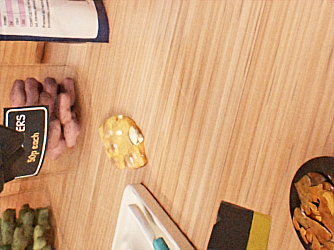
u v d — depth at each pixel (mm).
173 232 308
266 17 266
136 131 370
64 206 494
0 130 130
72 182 482
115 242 366
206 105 305
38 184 571
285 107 247
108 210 408
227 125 285
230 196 277
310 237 217
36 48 595
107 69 437
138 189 350
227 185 280
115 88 419
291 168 240
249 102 271
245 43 279
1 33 375
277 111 252
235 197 273
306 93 236
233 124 281
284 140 246
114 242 366
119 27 425
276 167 249
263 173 256
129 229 366
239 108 278
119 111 408
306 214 221
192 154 312
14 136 130
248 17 279
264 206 253
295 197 230
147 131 365
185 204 314
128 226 367
